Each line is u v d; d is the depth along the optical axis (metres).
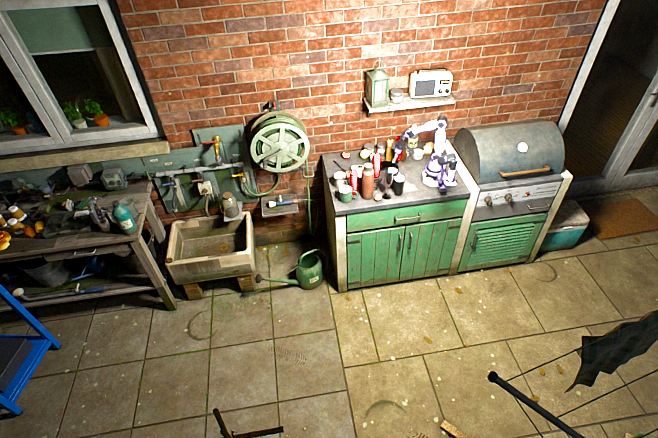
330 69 2.586
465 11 2.476
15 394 2.584
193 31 2.303
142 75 2.481
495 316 3.021
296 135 2.649
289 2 2.279
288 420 2.549
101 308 3.179
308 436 2.480
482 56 2.696
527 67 2.802
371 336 2.938
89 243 2.511
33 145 2.662
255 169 3.023
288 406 2.610
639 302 3.068
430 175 2.666
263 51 2.440
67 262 2.995
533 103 3.015
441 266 3.176
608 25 2.740
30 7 2.144
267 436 2.488
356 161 2.926
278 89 2.625
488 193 2.706
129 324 3.068
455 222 2.847
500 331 2.933
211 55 2.408
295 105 2.716
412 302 3.129
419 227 2.822
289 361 2.823
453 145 3.012
